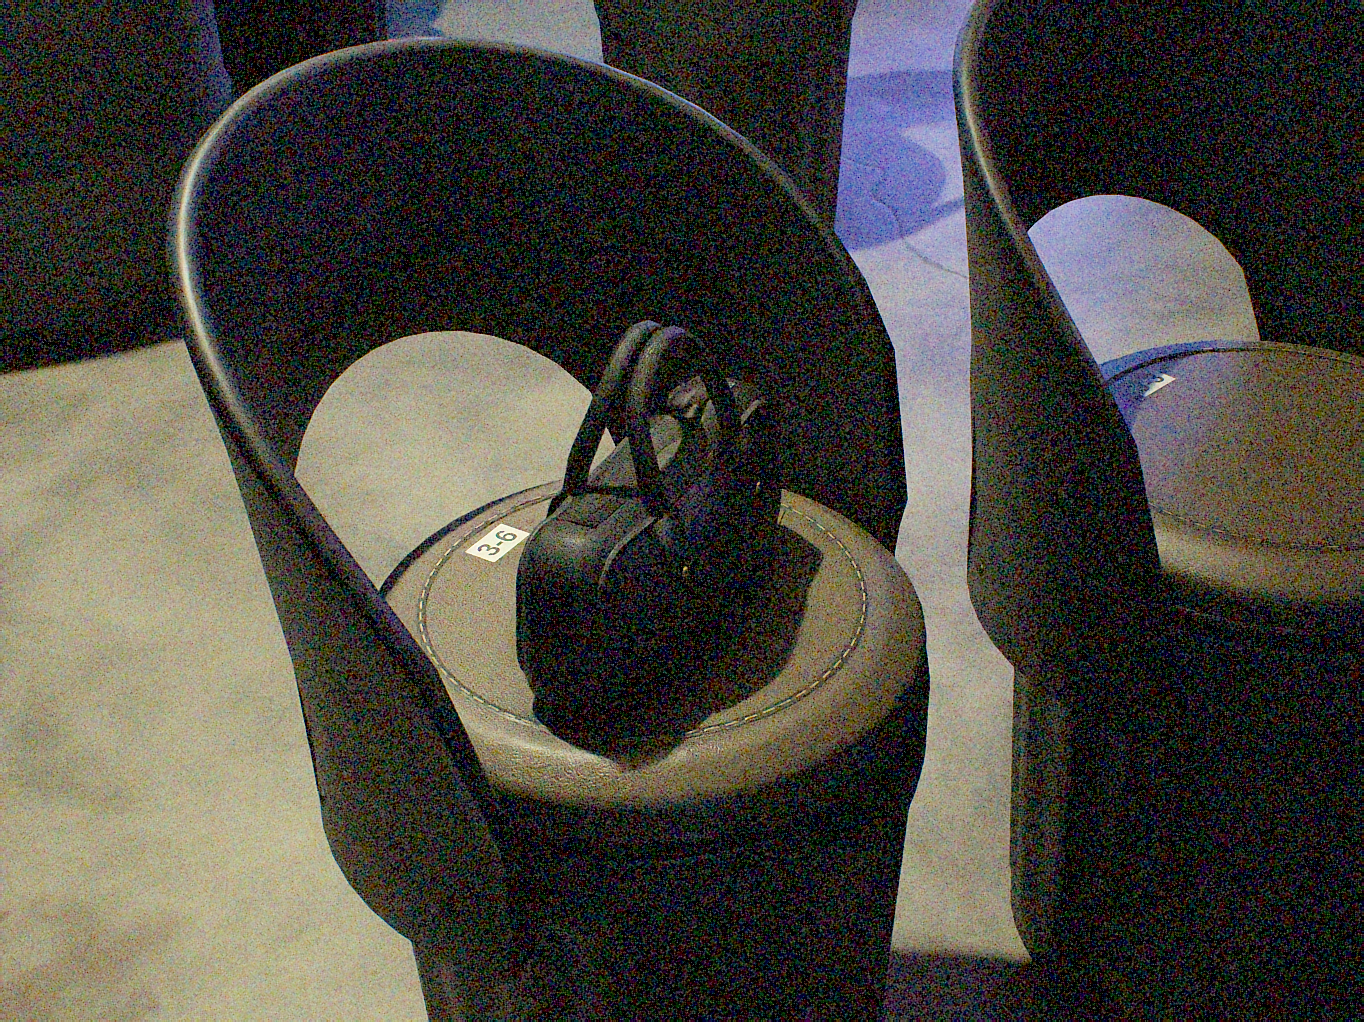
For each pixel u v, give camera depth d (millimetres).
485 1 3451
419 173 1101
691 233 1161
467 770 891
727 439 1013
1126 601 1089
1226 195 1323
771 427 1057
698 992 1019
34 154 2164
